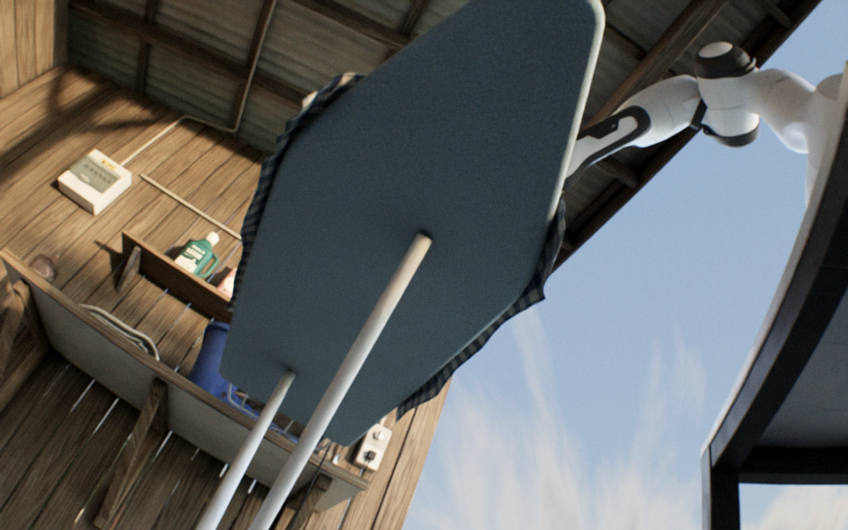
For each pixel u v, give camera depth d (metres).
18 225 1.777
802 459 0.452
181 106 2.835
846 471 0.422
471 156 0.552
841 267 0.276
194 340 1.937
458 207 0.604
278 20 2.362
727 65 0.754
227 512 1.597
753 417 0.399
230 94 2.742
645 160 2.547
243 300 0.876
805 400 0.411
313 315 0.839
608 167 2.494
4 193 1.811
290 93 2.569
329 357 0.913
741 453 0.440
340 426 1.103
